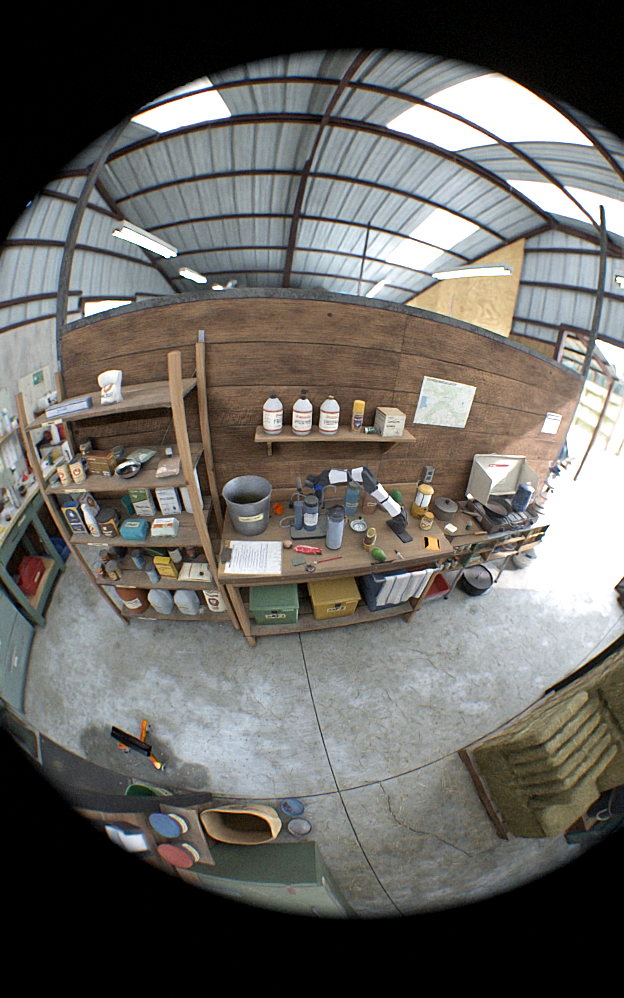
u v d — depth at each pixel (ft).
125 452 3.701
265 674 4.805
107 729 2.109
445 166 5.541
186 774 2.222
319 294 3.586
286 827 1.809
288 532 4.786
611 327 6.567
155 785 1.599
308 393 4.500
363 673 5.211
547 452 7.316
